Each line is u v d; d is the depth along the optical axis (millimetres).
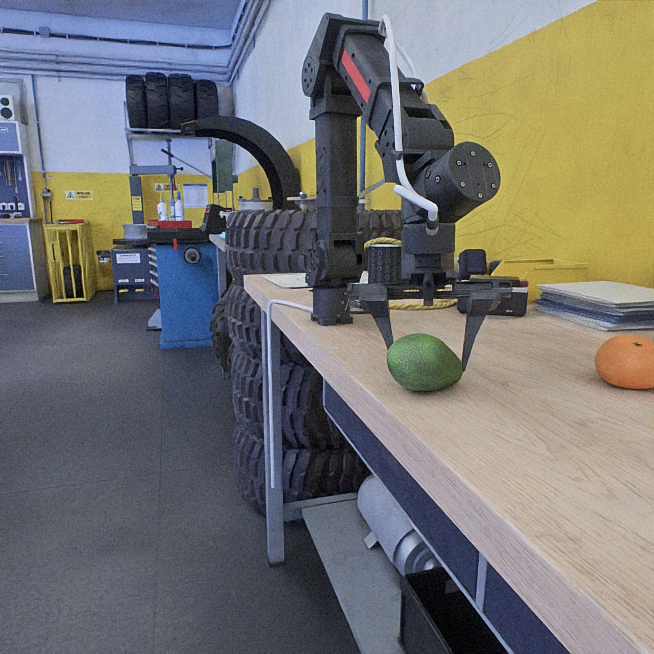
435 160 526
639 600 248
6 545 1663
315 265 790
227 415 2704
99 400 2908
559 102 1161
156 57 6263
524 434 429
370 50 649
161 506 1882
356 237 783
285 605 1416
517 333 772
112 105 6240
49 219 6312
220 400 2913
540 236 1248
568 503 329
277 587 1483
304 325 821
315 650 1272
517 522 309
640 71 959
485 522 332
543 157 1221
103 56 6036
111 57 6063
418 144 554
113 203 6476
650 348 527
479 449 402
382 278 1127
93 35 6030
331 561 1322
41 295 6096
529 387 541
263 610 1398
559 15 1144
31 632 1324
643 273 980
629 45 978
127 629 1334
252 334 1649
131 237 5870
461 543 484
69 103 6109
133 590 1470
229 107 6618
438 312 925
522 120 1284
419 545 1196
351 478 1722
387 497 1359
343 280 821
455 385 546
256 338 1646
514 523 308
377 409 505
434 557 1196
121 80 6210
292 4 3402
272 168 3793
